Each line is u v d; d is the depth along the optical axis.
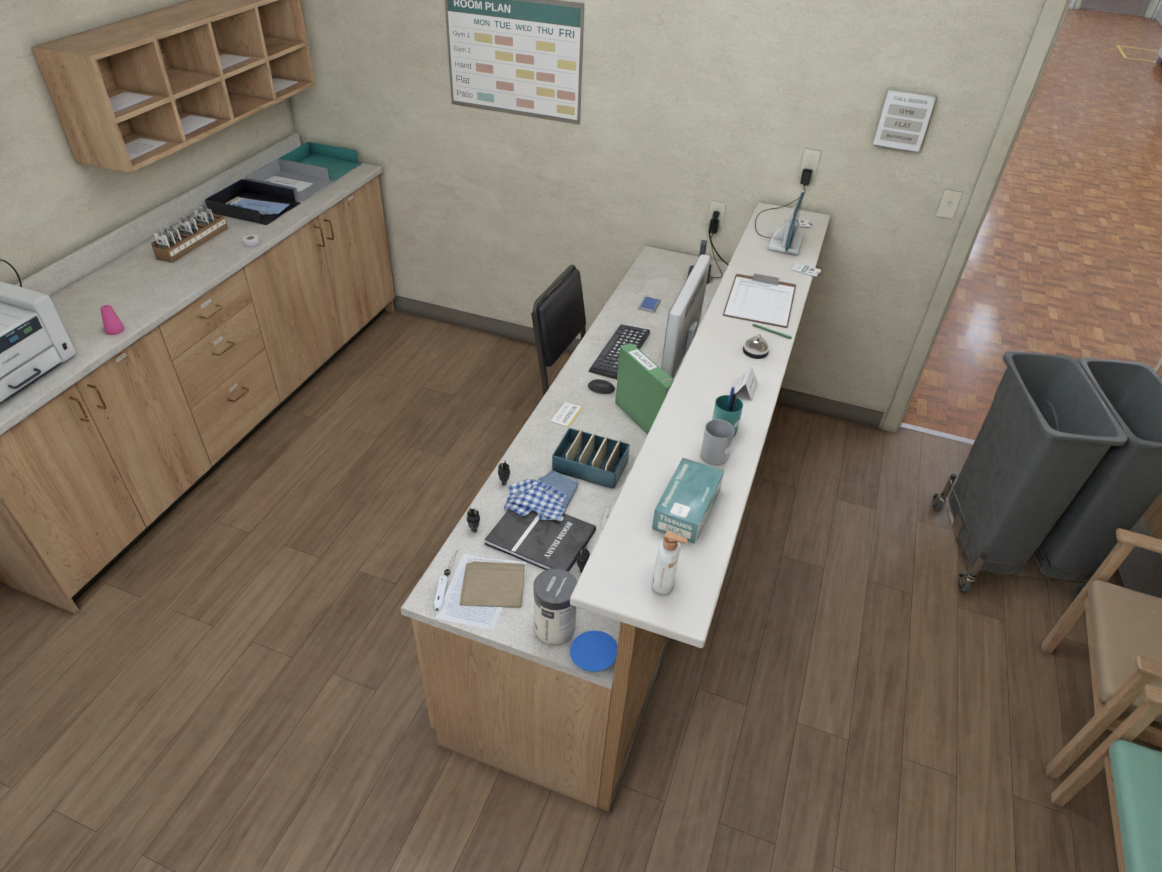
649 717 2.713
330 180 3.874
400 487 3.531
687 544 1.904
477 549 2.291
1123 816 2.058
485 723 2.380
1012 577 3.236
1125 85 8.748
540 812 2.455
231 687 2.749
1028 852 2.399
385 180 4.112
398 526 3.352
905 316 3.539
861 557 3.296
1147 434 2.864
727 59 3.139
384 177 4.103
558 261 4.036
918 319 3.525
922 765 2.606
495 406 3.992
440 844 2.372
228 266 3.206
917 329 3.556
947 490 3.407
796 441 3.855
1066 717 2.753
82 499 2.827
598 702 2.057
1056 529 3.014
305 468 3.605
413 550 3.253
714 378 2.425
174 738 2.599
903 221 3.282
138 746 2.573
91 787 2.465
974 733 2.699
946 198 3.158
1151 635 2.475
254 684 2.761
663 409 2.300
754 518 3.450
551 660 2.015
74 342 2.767
